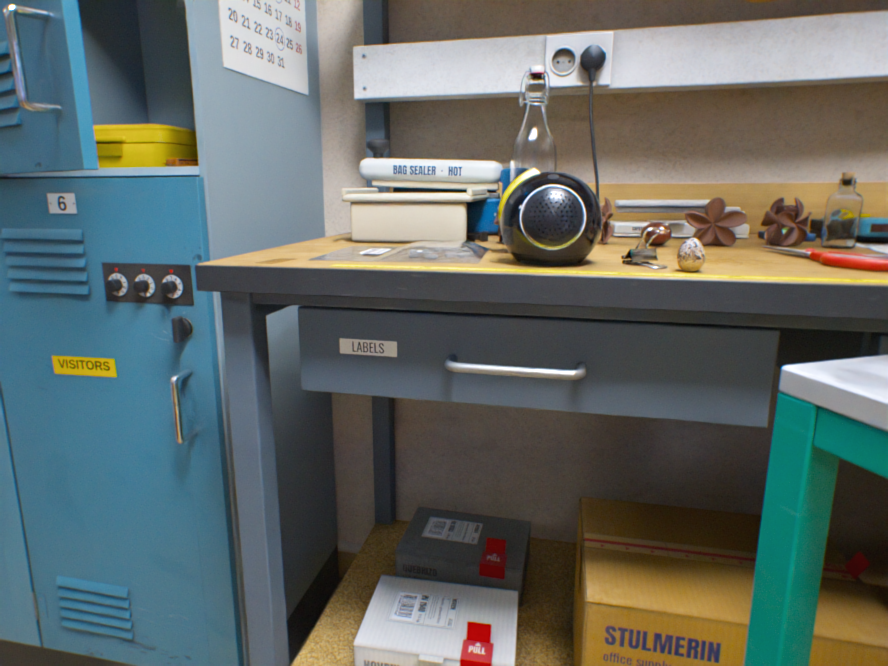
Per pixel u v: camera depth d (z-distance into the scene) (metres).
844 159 1.047
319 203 1.250
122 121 1.249
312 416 1.270
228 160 0.911
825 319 0.568
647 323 0.619
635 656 0.762
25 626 1.128
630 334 0.624
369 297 0.635
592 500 0.999
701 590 0.776
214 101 0.868
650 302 0.568
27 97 0.671
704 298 0.556
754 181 1.087
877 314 0.526
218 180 0.888
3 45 0.758
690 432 1.213
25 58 0.731
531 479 1.317
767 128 1.064
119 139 0.993
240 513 0.775
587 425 1.260
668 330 0.614
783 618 0.367
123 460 0.986
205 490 0.959
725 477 1.216
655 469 1.246
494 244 0.888
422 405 1.340
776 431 0.361
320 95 1.225
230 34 0.896
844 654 0.701
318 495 1.322
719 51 0.957
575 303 0.585
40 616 1.112
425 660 0.871
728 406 0.617
